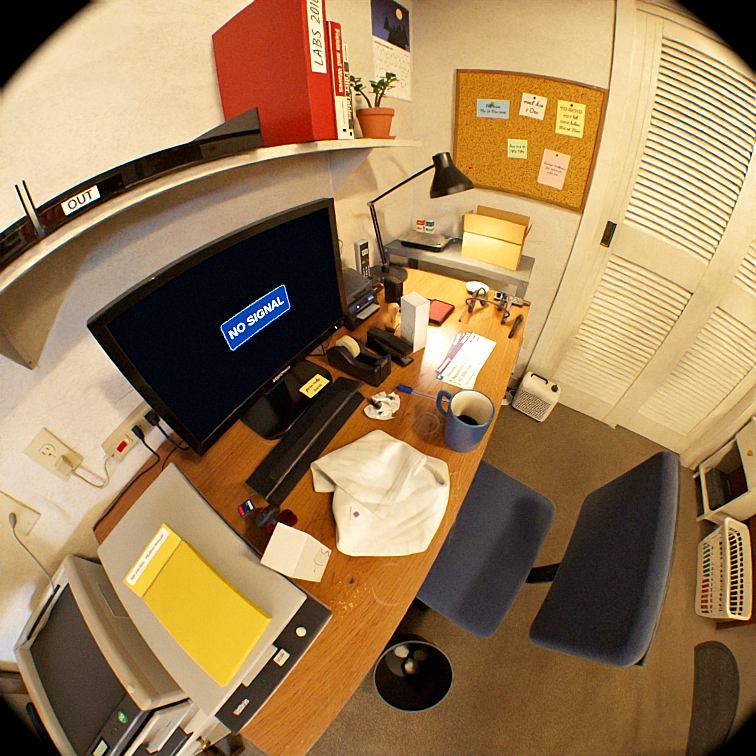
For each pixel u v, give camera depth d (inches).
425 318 24.63
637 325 36.35
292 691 9.40
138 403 17.60
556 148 25.17
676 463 12.00
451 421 17.74
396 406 22.50
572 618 11.56
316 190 25.23
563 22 10.31
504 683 24.44
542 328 47.65
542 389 49.87
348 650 11.30
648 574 8.56
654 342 35.71
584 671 22.76
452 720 21.44
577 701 19.54
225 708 7.37
